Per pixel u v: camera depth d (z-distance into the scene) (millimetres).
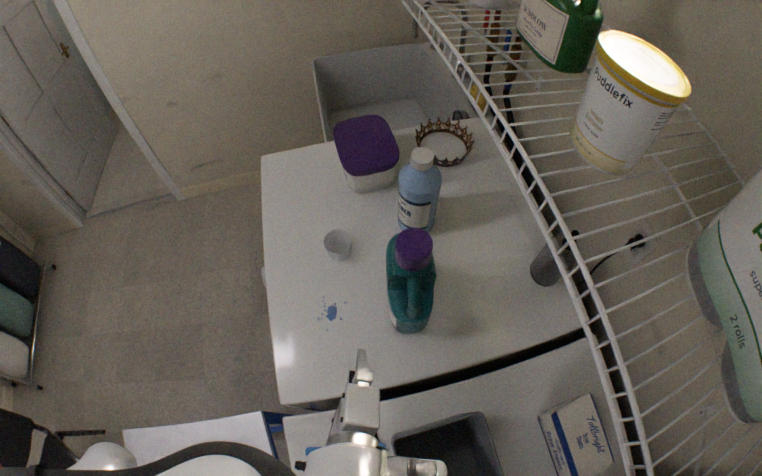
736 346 181
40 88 1598
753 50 245
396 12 1455
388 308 706
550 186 968
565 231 302
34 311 1727
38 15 1430
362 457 257
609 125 288
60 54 1776
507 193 888
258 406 1483
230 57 1465
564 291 734
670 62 254
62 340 1626
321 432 607
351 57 1487
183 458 158
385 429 607
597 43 265
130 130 1605
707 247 230
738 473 262
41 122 1630
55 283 1853
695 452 397
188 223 2070
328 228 858
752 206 170
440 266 790
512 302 732
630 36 274
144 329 1693
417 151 665
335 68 1517
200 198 2172
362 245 829
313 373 674
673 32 394
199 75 1494
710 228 234
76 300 1785
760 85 254
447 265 790
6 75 1235
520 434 576
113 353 1605
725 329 198
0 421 703
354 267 800
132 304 1776
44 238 2075
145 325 1706
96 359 1577
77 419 1356
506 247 805
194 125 1733
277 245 839
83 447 1264
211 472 149
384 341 705
